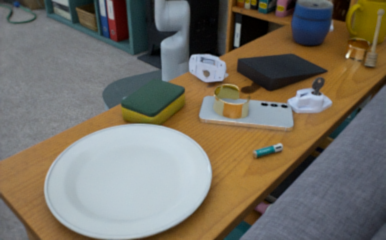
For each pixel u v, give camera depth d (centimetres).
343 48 82.3
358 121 48.0
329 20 79.7
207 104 59.8
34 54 232.0
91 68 216.4
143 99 56.1
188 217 41.0
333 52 80.3
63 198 40.9
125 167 46.7
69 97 188.0
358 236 32.1
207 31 209.3
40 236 38.6
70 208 39.7
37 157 49.3
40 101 184.3
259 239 32.0
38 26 274.5
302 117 58.4
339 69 73.2
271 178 46.5
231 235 92.2
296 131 55.1
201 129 55.2
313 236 32.0
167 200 42.0
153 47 226.7
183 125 56.1
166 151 49.4
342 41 85.8
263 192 44.8
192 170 45.4
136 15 222.0
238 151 50.9
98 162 47.4
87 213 39.6
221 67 65.0
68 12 274.0
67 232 39.0
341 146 42.9
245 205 42.6
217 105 57.0
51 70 213.5
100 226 37.7
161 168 46.6
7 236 115.6
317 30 79.6
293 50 80.9
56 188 42.1
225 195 43.9
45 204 42.3
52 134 161.1
